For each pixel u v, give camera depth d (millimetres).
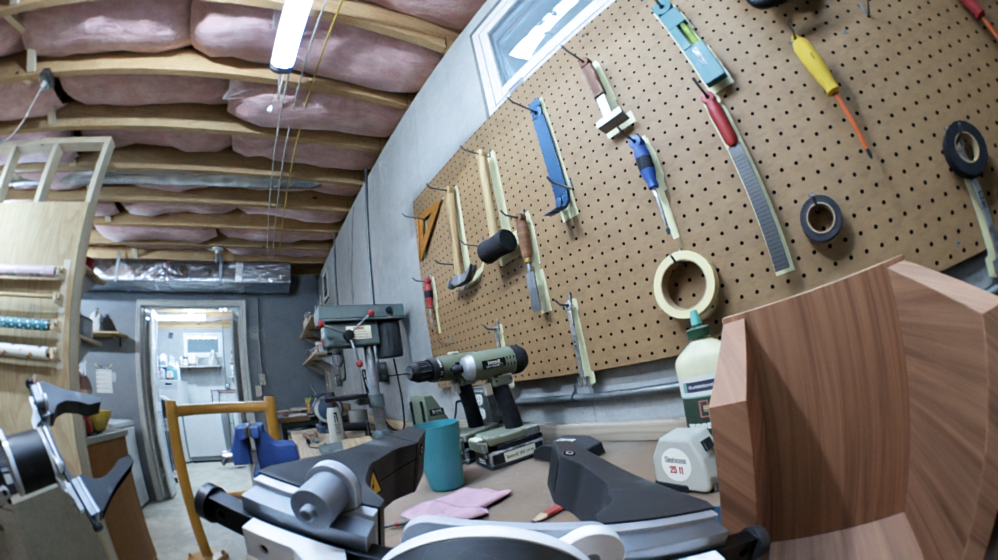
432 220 1157
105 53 550
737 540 70
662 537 73
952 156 156
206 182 1610
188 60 863
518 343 823
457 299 1044
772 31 357
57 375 494
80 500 81
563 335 712
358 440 841
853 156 295
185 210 1806
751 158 419
